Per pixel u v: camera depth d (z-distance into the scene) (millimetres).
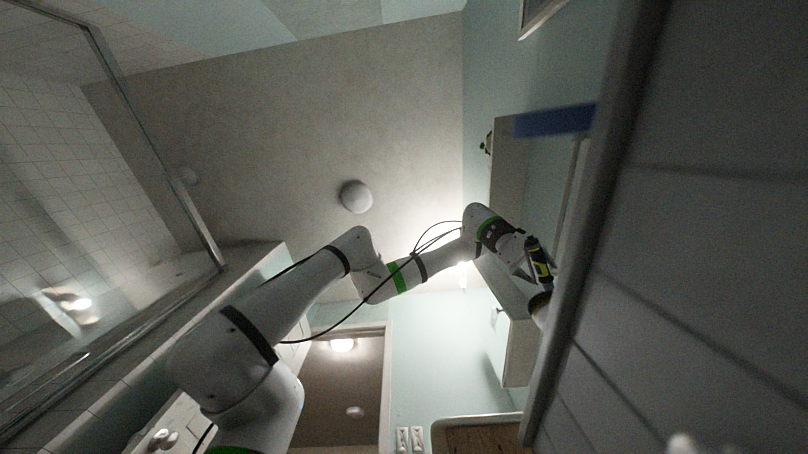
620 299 187
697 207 130
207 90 1534
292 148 1700
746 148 108
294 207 1913
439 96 1539
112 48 1179
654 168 151
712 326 129
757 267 109
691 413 144
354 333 1985
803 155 93
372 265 654
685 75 128
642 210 161
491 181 886
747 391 117
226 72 1487
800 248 96
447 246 772
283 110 1586
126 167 1755
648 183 155
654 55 142
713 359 130
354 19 1273
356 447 3864
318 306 2356
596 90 530
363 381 3028
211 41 1268
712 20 114
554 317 262
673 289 147
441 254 754
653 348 164
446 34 1390
